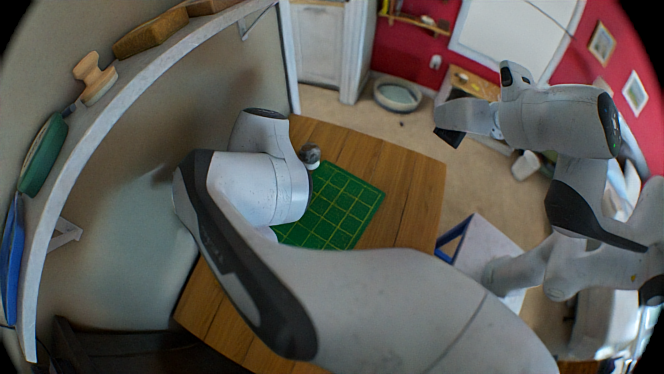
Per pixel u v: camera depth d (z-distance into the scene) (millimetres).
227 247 130
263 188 234
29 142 73
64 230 158
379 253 134
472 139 1728
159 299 419
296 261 123
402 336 90
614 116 60
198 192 171
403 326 92
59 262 147
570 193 151
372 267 121
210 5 165
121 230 286
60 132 87
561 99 119
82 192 190
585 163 131
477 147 1686
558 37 683
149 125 289
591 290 658
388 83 1978
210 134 459
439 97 1804
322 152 700
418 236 574
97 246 232
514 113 197
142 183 315
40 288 96
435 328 87
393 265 122
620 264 119
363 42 1409
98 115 102
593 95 75
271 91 629
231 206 166
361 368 94
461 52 1409
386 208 612
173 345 394
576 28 454
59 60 76
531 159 1421
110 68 116
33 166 57
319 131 741
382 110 1846
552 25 645
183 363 350
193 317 467
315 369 423
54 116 79
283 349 105
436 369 74
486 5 927
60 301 136
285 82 683
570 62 751
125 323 301
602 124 73
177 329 508
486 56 1314
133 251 323
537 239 1274
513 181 1529
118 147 241
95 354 151
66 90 111
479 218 703
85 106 116
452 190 1482
